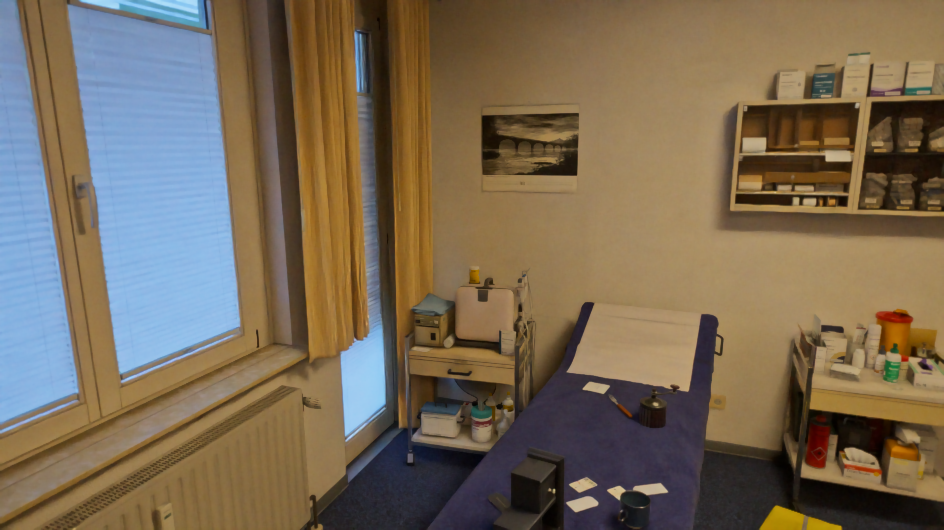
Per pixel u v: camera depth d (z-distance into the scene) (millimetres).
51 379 1677
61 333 1699
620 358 2846
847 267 2918
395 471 3157
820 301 2992
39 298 1628
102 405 1815
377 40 3177
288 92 2405
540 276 3510
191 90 2063
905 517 2732
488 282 3127
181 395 2035
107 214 1806
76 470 1569
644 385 2644
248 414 2178
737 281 3116
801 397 2974
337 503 2880
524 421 2314
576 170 3298
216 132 2181
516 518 1528
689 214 3137
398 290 3198
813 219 2930
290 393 2358
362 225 2673
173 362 2061
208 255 2193
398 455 3319
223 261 2263
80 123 1691
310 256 2424
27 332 1603
